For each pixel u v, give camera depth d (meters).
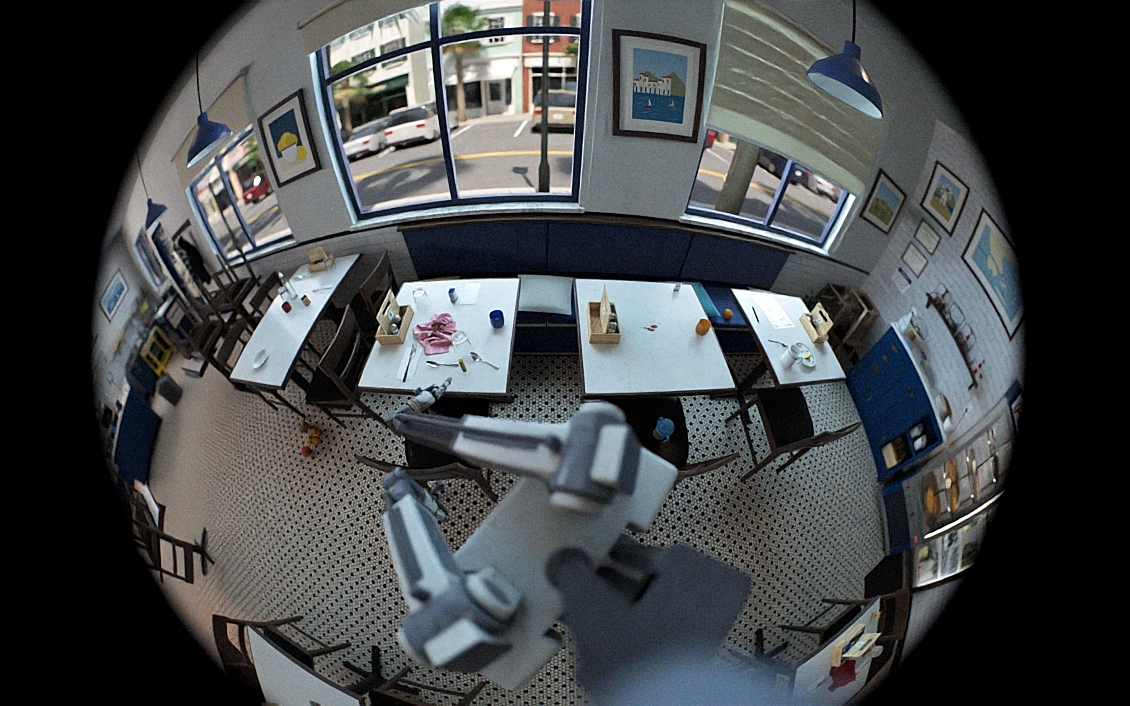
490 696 0.640
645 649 0.055
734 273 1.888
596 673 0.051
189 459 0.963
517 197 1.588
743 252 1.729
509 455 0.449
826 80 0.343
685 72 0.871
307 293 1.398
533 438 0.414
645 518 0.468
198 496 0.802
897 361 1.218
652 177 1.414
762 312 1.377
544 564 0.413
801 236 1.653
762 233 1.628
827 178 1.131
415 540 0.361
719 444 1.639
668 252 1.779
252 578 0.661
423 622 0.217
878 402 1.422
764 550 1.151
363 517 1.251
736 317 1.735
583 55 0.898
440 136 1.224
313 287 1.434
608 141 1.254
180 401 1.298
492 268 1.881
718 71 0.818
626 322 1.274
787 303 1.455
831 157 1.000
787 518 1.255
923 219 0.798
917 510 0.578
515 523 0.461
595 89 1.018
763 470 1.496
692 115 1.067
